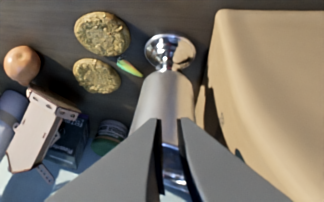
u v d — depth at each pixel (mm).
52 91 516
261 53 214
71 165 483
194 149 76
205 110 304
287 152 157
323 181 150
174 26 320
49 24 412
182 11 303
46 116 433
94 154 556
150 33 342
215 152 74
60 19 395
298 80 192
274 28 236
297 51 213
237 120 190
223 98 224
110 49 375
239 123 187
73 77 469
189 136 86
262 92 184
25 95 584
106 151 476
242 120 178
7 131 519
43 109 439
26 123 442
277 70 199
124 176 63
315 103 180
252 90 186
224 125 220
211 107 271
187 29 314
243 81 193
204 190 58
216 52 271
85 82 447
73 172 529
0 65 550
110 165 71
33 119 440
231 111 202
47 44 444
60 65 464
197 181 61
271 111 173
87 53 416
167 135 206
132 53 376
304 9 252
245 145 184
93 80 435
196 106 376
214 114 255
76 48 419
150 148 80
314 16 243
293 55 210
